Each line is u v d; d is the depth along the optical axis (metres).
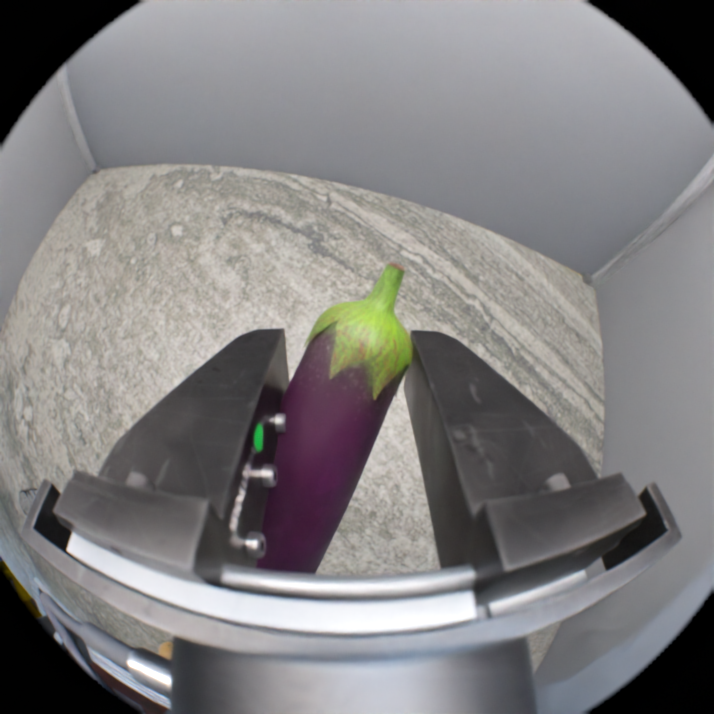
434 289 0.482
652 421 0.333
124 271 0.415
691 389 0.258
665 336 0.334
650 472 0.303
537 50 0.190
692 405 0.250
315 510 0.094
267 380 0.083
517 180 0.421
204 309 0.416
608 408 0.454
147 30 0.153
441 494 0.066
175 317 0.405
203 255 0.444
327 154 0.471
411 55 0.265
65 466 0.295
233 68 0.298
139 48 0.190
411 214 0.530
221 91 0.342
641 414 0.363
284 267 0.456
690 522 0.175
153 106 0.346
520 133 0.336
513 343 0.473
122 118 0.353
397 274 0.091
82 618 0.187
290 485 0.092
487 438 0.065
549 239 0.514
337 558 0.337
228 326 0.414
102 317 0.384
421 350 0.096
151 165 0.505
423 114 0.360
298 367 0.098
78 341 0.363
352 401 0.088
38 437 0.293
